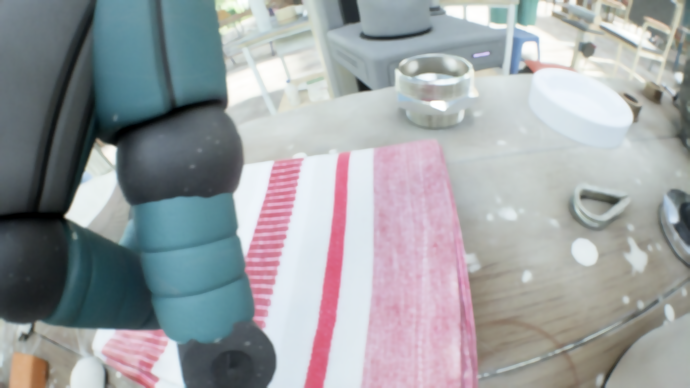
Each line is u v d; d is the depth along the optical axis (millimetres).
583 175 138
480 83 229
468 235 132
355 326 105
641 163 129
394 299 107
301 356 101
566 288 101
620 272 95
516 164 155
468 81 157
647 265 90
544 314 98
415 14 351
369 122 214
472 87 168
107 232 164
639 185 120
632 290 87
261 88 1298
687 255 75
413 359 87
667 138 141
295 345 105
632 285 88
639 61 1996
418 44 353
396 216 130
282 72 2808
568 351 85
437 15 478
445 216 118
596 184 131
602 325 84
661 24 765
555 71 183
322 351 101
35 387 83
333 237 136
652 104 171
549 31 2702
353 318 108
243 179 176
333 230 139
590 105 176
